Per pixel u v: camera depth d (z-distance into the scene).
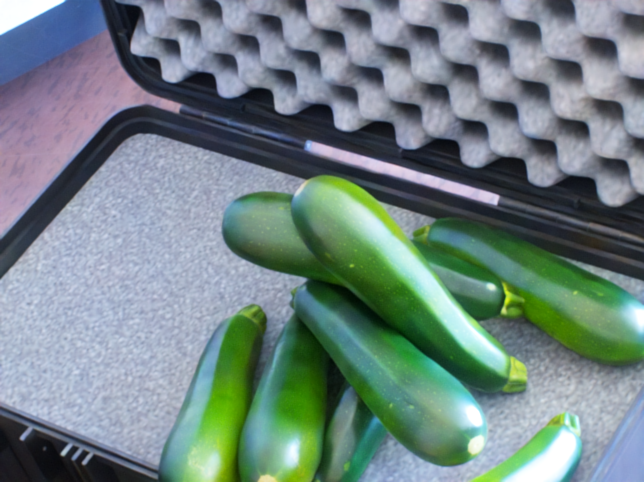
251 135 1.409
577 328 1.194
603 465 1.142
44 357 1.321
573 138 1.256
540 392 1.213
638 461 1.217
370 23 1.294
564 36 1.182
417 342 1.172
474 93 1.272
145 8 1.411
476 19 1.212
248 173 1.413
